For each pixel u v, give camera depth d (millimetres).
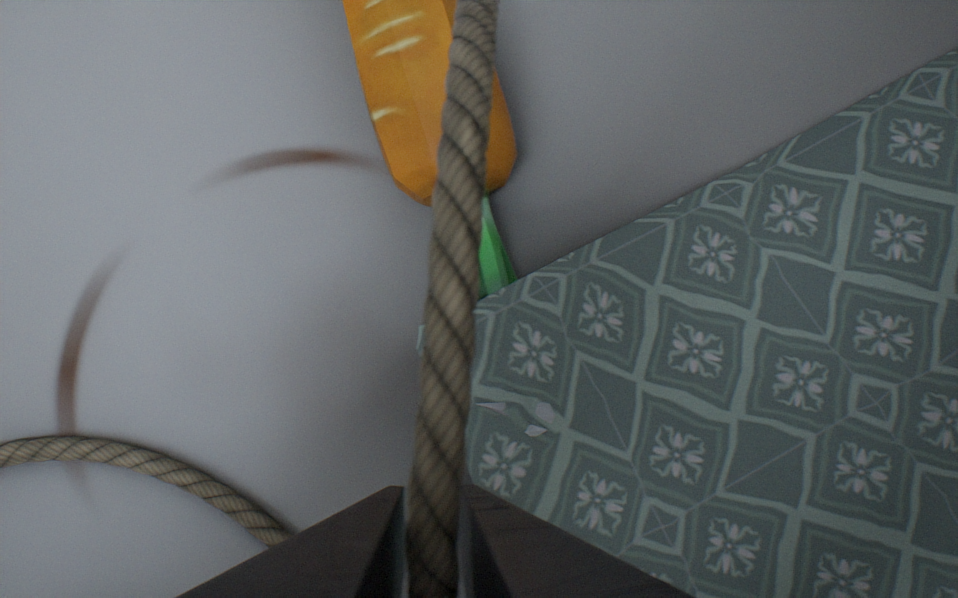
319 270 303
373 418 291
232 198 310
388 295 300
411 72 285
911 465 273
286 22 323
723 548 269
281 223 307
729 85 308
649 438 273
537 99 311
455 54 149
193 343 300
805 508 272
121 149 316
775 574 268
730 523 271
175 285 305
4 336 305
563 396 267
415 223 304
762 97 307
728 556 269
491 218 288
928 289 286
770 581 268
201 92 319
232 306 302
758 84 308
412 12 289
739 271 291
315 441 291
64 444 290
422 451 129
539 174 305
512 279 285
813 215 295
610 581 106
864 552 269
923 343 282
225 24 324
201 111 318
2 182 316
